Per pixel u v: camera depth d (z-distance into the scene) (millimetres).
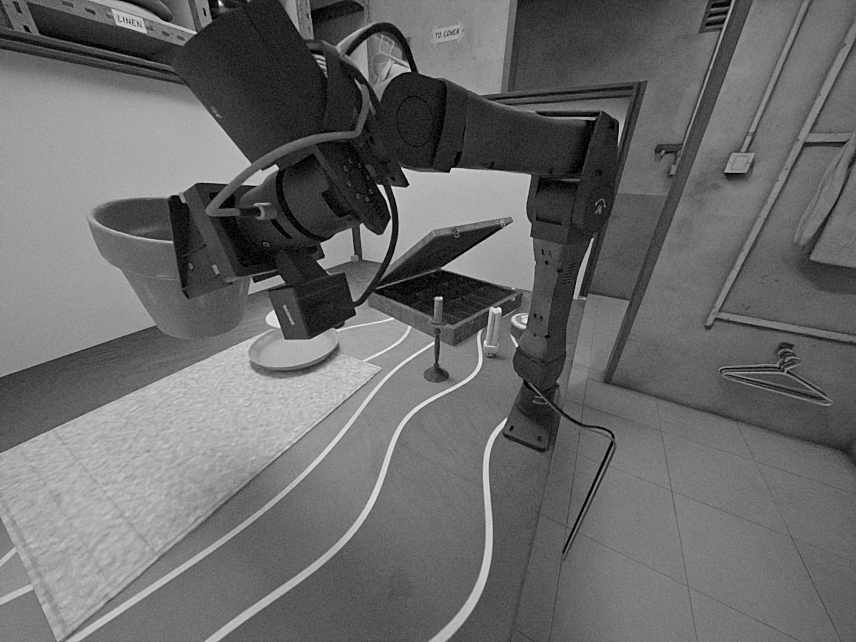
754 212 1334
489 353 738
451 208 1188
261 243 242
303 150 183
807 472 1400
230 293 327
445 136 226
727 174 1329
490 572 340
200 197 212
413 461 469
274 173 215
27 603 303
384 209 237
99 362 686
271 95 161
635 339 1794
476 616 305
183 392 595
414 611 308
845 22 1029
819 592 986
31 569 326
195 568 336
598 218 360
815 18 1057
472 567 344
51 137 614
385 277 902
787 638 884
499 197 1082
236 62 149
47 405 559
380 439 507
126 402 566
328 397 591
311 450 484
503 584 330
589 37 2635
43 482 418
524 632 895
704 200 1401
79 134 646
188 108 800
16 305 627
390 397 601
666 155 2698
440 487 431
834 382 1425
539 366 469
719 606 953
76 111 635
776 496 1292
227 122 167
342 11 1389
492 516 396
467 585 328
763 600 967
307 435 511
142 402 567
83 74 630
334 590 322
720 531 1160
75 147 646
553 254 392
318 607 309
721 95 1244
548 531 1154
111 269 744
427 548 361
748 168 1289
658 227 1554
